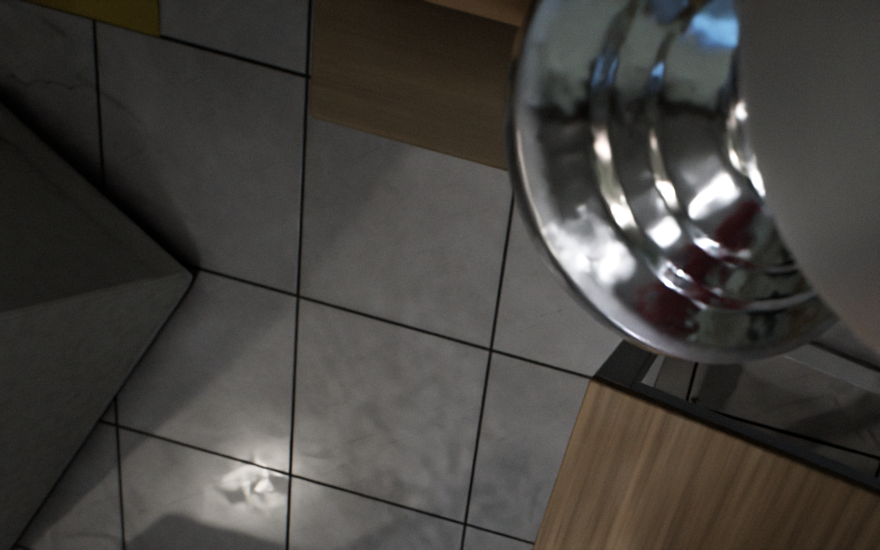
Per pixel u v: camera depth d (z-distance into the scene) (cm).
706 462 66.9
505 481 134.1
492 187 115.5
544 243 12.5
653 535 70.3
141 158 120.4
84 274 105.6
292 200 120.0
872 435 122.8
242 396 134.1
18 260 99.3
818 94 5.3
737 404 123.6
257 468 139.3
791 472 66.3
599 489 69.2
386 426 132.9
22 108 119.8
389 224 119.6
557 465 131.7
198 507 144.1
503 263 119.8
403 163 115.8
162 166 120.5
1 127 112.0
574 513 70.4
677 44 10.9
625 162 11.4
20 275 98.1
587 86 11.4
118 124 118.9
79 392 123.9
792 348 14.3
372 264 122.3
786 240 6.9
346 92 41.5
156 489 143.7
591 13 11.4
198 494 143.0
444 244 119.7
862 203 5.3
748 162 9.6
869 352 117.9
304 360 130.1
